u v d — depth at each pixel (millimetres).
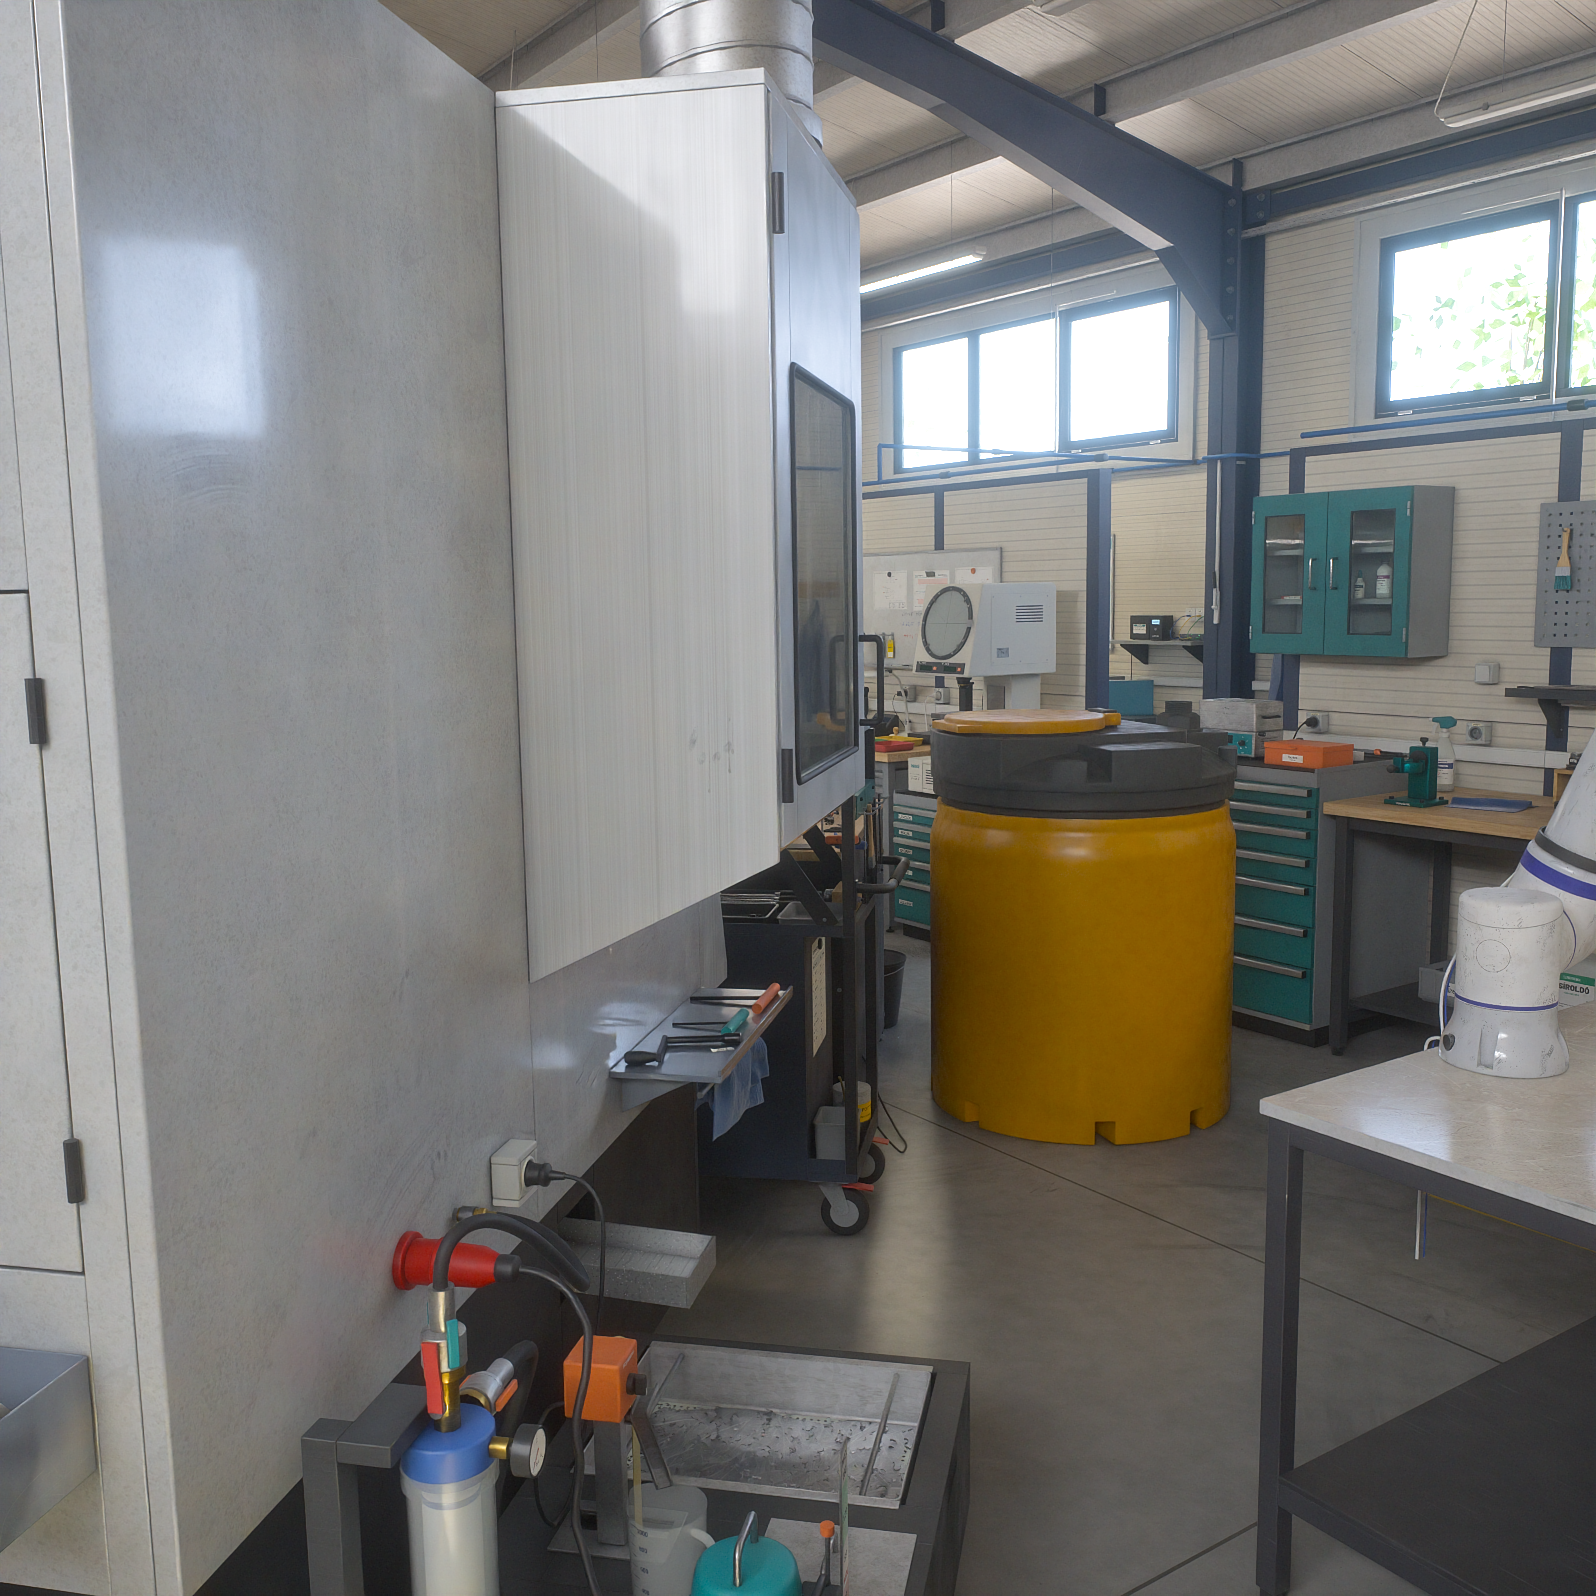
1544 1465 2464
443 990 2076
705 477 2212
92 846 1415
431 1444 1591
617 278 2200
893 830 7413
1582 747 5331
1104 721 4731
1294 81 8290
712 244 2165
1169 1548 2641
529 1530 2169
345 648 1803
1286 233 9253
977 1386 3191
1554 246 7924
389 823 1917
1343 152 8772
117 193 1385
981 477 11620
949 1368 2604
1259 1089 5048
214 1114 1554
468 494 2134
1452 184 8179
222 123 1544
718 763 2265
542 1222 2499
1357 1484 2421
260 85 1610
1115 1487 2824
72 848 1420
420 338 1983
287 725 1680
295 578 1692
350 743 1818
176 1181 1492
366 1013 1865
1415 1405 3088
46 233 1342
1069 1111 4561
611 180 2183
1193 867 4525
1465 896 2543
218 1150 1561
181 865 1494
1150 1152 4500
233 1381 1593
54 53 1318
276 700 1657
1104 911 4467
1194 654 9933
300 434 1698
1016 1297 3590
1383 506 5583
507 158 2211
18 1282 1499
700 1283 2607
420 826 2002
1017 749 4532
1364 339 8866
